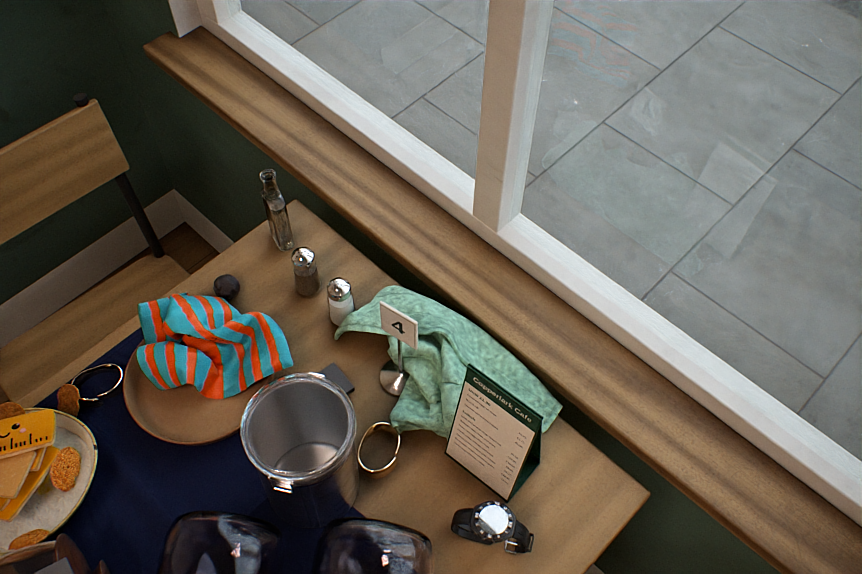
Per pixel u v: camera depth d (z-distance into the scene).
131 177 2.013
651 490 1.268
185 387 1.152
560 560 1.038
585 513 1.071
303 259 1.178
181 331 1.109
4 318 1.974
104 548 1.038
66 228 1.957
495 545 1.048
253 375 1.128
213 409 1.135
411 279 1.424
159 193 2.118
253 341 1.155
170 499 1.070
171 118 1.812
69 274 2.046
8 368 1.491
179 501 1.071
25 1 1.548
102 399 1.134
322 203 1.498
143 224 1.554
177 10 1.462
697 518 1.218
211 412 1.132
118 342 1.198
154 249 1.607
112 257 2.122
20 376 1.483
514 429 0.976
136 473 1.082
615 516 1.070
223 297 1.218
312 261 1.185
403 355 1.145
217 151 1.730
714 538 1.218
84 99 1.337
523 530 1.006
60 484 1.021
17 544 0.972
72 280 2.066
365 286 1.256
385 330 1.085
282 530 1.053
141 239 2.162
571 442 1.124
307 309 1.233
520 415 0.952
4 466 0.987
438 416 1.103
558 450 1.118
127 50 1.743
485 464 1.061
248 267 1.272
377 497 1.079
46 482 1.046
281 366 1.122
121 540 1.044
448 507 1.073
